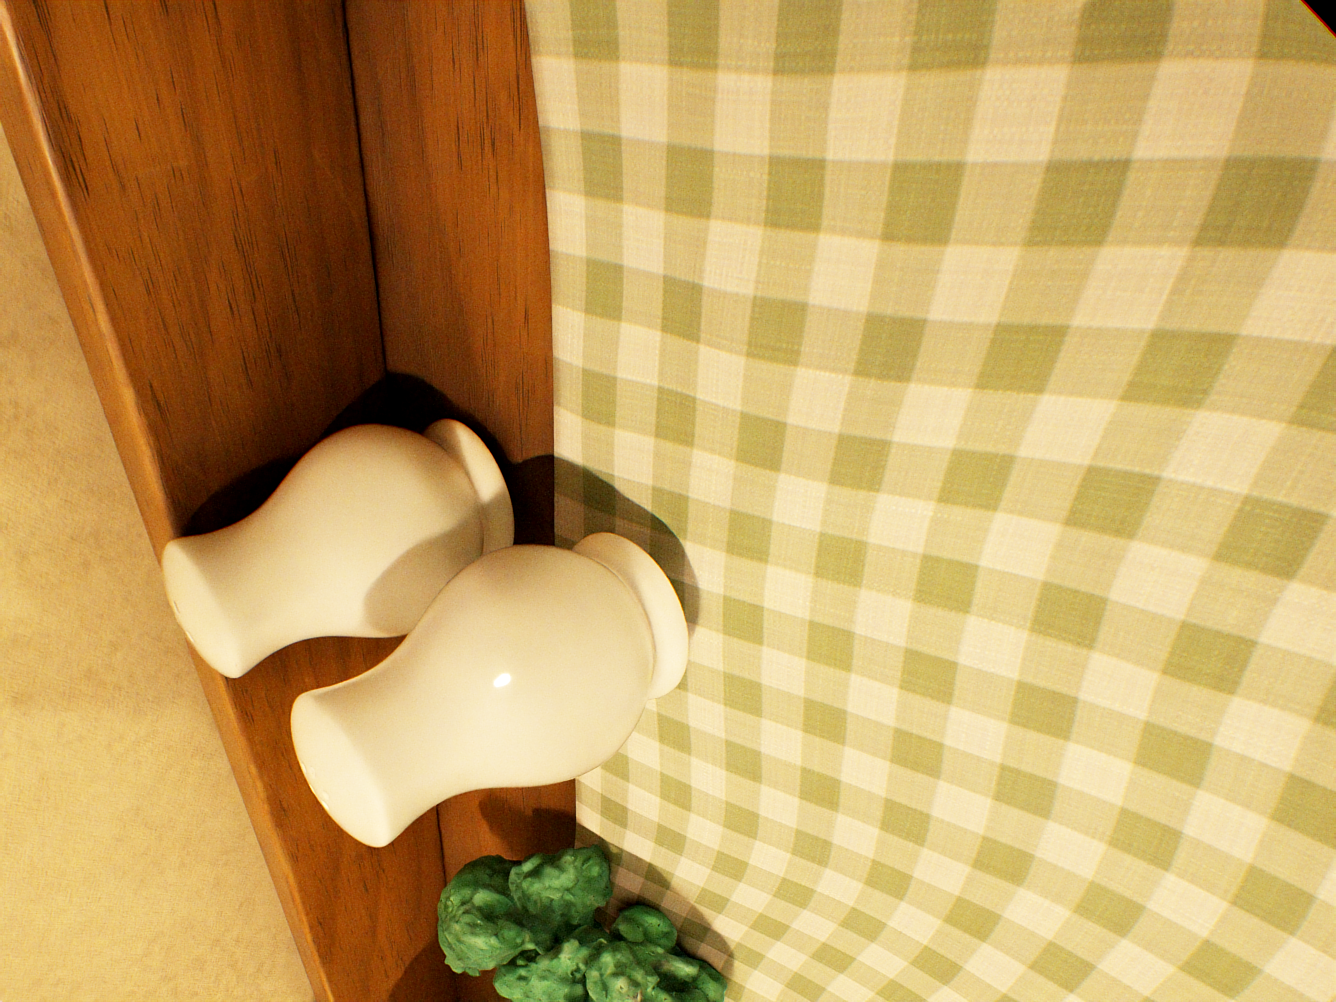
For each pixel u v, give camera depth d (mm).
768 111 126
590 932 260
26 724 230
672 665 181
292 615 191
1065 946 175
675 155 139
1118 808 151
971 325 125
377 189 189
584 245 160
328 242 190
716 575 184
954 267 122
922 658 161
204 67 155
